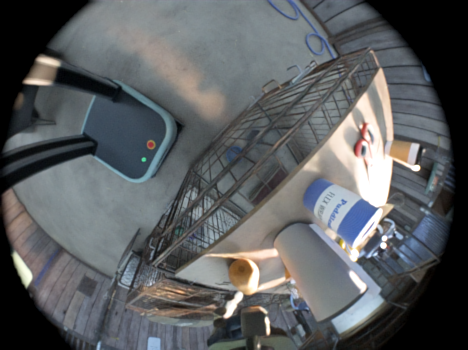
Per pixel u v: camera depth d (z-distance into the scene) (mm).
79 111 523
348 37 395
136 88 599
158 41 485
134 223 1016
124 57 473
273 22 510
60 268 712
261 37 574
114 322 801
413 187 677
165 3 322
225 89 722
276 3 405
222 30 524
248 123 834
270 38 581
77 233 924
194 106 736
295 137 957
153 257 226
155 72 584
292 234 180
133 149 546
